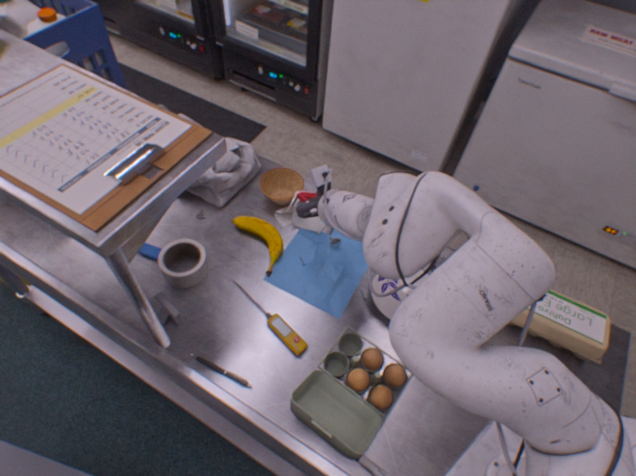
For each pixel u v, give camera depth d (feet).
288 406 2.551
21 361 5.457
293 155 8.137
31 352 5.534
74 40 3.409
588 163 6.109
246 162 3.505
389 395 2.460
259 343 2.776
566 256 7.114
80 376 5.393
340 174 7.915
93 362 5.509
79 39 3.442
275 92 8.506
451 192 1.462
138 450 4.939
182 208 3.415
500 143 6.603
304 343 2.737
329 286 3.070
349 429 2.413
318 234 3.350
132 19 9.010
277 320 2.817
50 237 3.160
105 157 1.944
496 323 1.300
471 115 7.989
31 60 2.378
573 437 1.291
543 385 1.239
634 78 5.224
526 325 1.481
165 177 1.919
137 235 1.997
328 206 2.514
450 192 1.464
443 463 2.425
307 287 3.052
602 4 6.822
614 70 5.308
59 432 4.997
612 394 2.741
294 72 7.602
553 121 5.959
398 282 3.094
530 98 5.907
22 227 3.196
